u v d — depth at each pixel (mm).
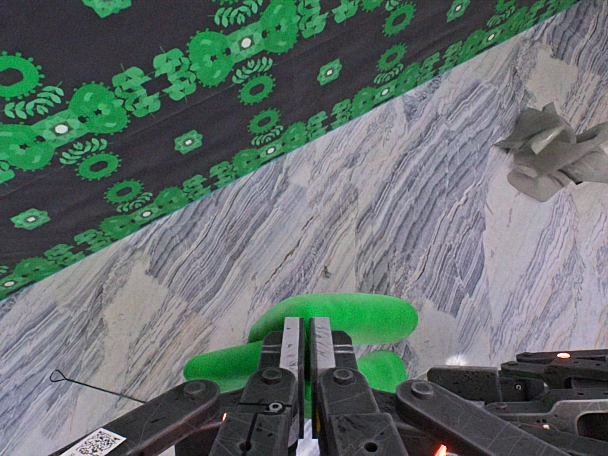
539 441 82
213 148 554
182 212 634
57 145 424
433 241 591
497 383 221
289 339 128
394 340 242
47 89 369
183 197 614
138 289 593
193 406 94
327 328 135
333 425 79
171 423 88
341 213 616
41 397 547
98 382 549
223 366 183
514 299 553
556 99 665
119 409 535
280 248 602
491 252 579
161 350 559
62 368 559
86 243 588
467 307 553
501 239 585
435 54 639
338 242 600
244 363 173
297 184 639
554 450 79
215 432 95
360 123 673
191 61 421
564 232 583
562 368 201
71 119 407
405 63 618
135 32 366
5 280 565
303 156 657
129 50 377
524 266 569
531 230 587
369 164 644
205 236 617
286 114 574
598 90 666
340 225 609
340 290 573
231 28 412
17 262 546
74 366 559
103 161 474
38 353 568
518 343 532
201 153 550
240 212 628
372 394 97
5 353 572
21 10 308
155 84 422
